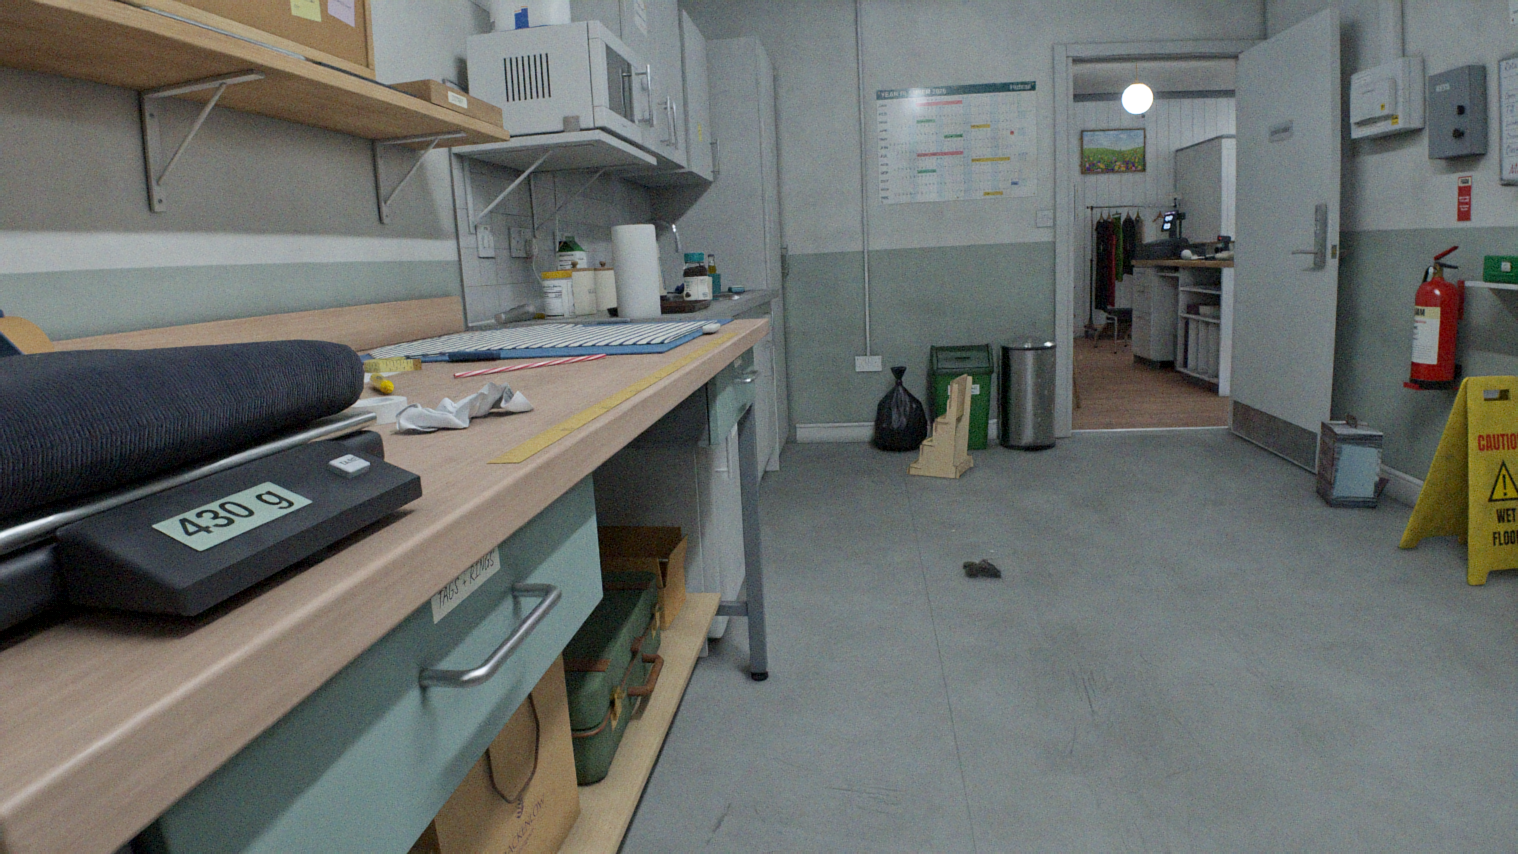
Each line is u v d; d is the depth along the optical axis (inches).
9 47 31.35
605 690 51.77
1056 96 164.31
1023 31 163.53
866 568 107.63
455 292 80.45
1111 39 161.35
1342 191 133.70
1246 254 161.14
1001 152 168.48
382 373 45.62
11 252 35.06
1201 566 101.11
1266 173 150.21
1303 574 95.76
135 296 42.82
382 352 56.13
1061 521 122.01
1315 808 54.48
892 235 174.70
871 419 182.59
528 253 96.02
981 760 64.85
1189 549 107.18
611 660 53.66
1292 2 144.38
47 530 11.42
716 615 79.38
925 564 107.94
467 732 19.63
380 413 28.71
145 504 12.81
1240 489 131.82
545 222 99.30
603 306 100.94
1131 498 131.06
